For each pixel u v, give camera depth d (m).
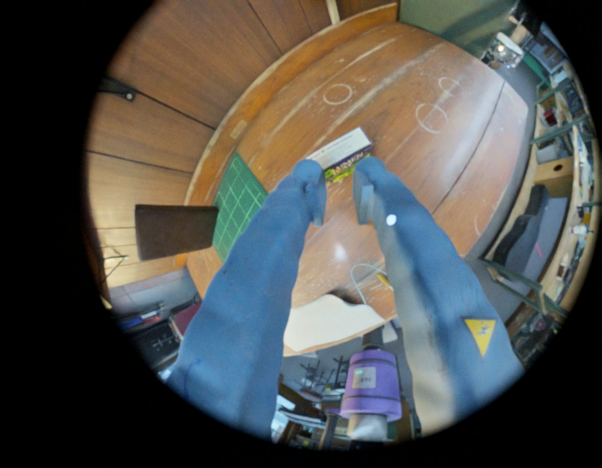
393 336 0.619
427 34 0.202
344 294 0.182
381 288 0.171
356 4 0.156
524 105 0.115
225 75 0.152
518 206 0.588
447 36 0.189
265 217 0.059
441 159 0.175
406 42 0.213
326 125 0.225
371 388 0.175
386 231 0.062
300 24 0.157
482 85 0.157
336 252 0.195
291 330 0.190
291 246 0.057
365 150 0.141
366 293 0.175
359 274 0.182
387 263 0.057
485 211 0.144
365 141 0.131
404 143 0.191
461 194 0.160
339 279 0.188
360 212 0.092
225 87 0.170
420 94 0.193
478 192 0.152
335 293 0.186
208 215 0.238
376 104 0.209
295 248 0.062
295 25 0.154
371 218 0.093
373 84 0.216
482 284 0.665
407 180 0.184
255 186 0.243
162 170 0.144
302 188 0.089
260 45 0.151
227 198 0.264
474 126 0.162
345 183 0.205
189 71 0.092
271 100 0.266
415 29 0.214
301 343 0.180
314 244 0.204
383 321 0.159
